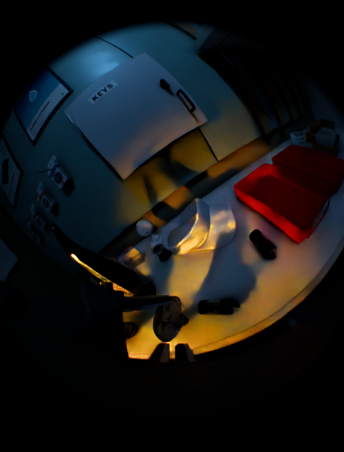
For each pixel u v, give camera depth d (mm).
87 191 377
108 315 53
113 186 391
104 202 414
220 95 257
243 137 356
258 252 215
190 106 230
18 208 294
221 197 417
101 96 168
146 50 110
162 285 311
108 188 390
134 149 277
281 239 193
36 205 332
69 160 298
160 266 368
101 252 564
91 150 306
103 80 136
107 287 71
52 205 336
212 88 240
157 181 412
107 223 462
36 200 322
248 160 432
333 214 110
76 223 431
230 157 419
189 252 339
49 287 432
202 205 302
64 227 427
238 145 373
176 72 195
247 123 322
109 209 433
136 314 280
